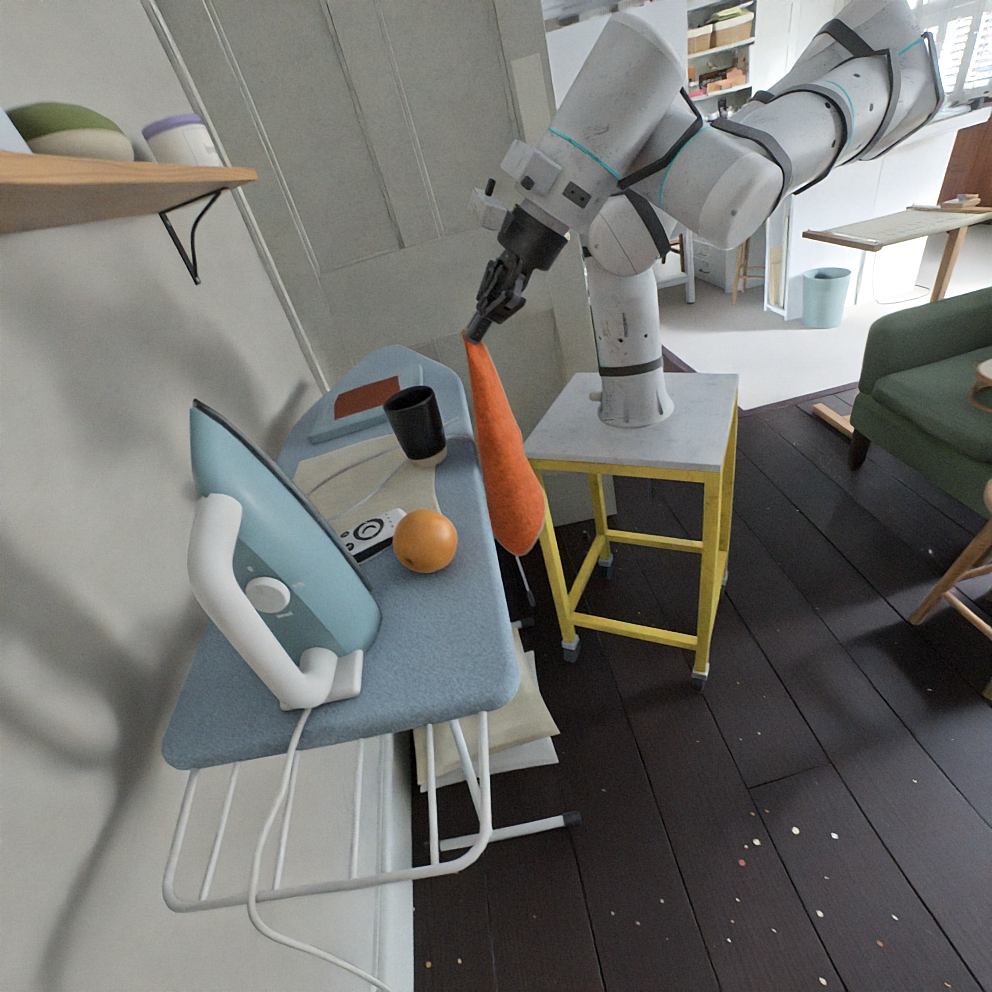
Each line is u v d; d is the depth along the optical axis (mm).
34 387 484
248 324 1074
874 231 1462
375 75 1042
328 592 447
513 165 493
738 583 1497
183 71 973
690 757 1137
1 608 398
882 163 2238
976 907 785
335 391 1076
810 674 1205
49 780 397
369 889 904
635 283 827
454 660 460
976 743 971
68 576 474
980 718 1005
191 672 530
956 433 1186
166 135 706
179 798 534
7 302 473
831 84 490
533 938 927
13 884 350
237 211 1143
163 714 552
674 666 1342
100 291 615
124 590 546
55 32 643
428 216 1245
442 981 902
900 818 910
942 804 908
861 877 858
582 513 1882
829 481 1729
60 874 383
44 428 486
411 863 1100
